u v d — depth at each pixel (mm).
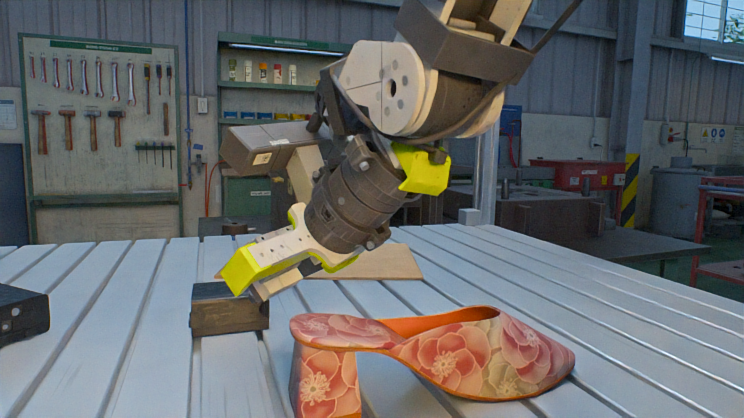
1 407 318
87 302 525
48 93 3357
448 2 234
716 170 5384
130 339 448
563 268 718
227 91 3836
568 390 361
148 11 3729
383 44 274
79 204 3520
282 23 4111
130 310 503
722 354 436
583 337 461
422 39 248
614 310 538
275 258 317
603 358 426
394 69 267
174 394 342
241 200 3361
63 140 3431
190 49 3884
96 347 413
